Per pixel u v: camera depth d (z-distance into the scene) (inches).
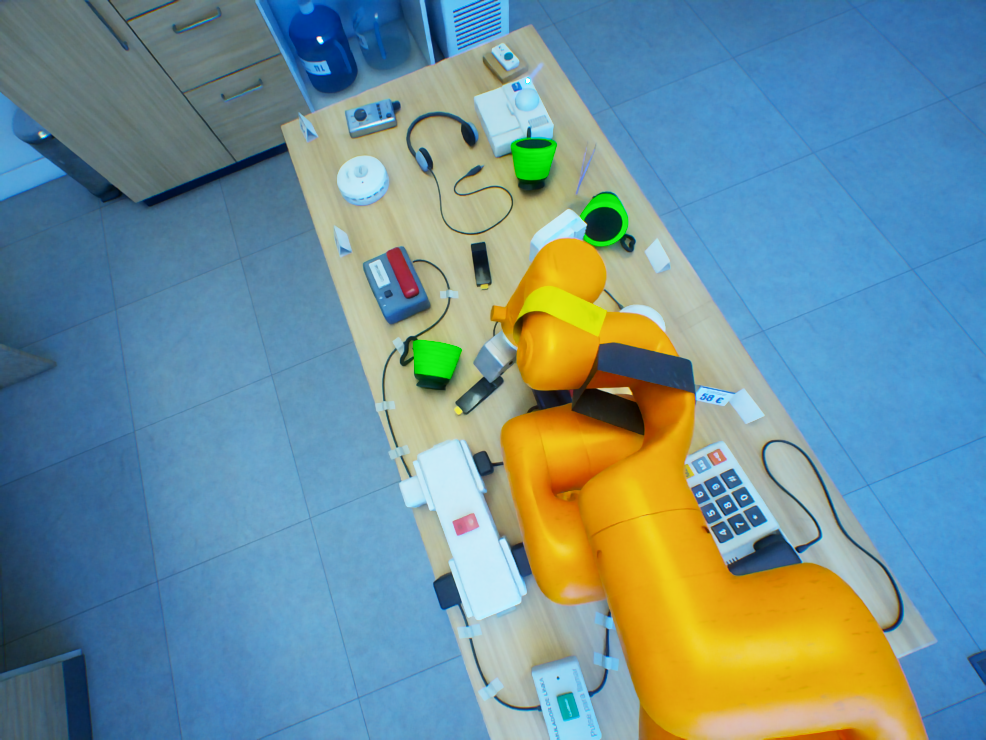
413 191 37.44
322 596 60.27
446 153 38.21
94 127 66.20
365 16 78.82
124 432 70.63
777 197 69.88
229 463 67.20
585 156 36.55
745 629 9.98
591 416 16.86
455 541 25.30
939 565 53.55
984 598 52.13
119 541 65.59
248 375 71.12
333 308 72.93
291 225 78.70
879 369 60.79
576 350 15.31
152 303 77.17
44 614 63.72
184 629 61.01
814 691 9.18
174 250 79.96
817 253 66.52
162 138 71.18
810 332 63.26
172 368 73.02
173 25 58.84
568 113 38.00
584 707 24.53
